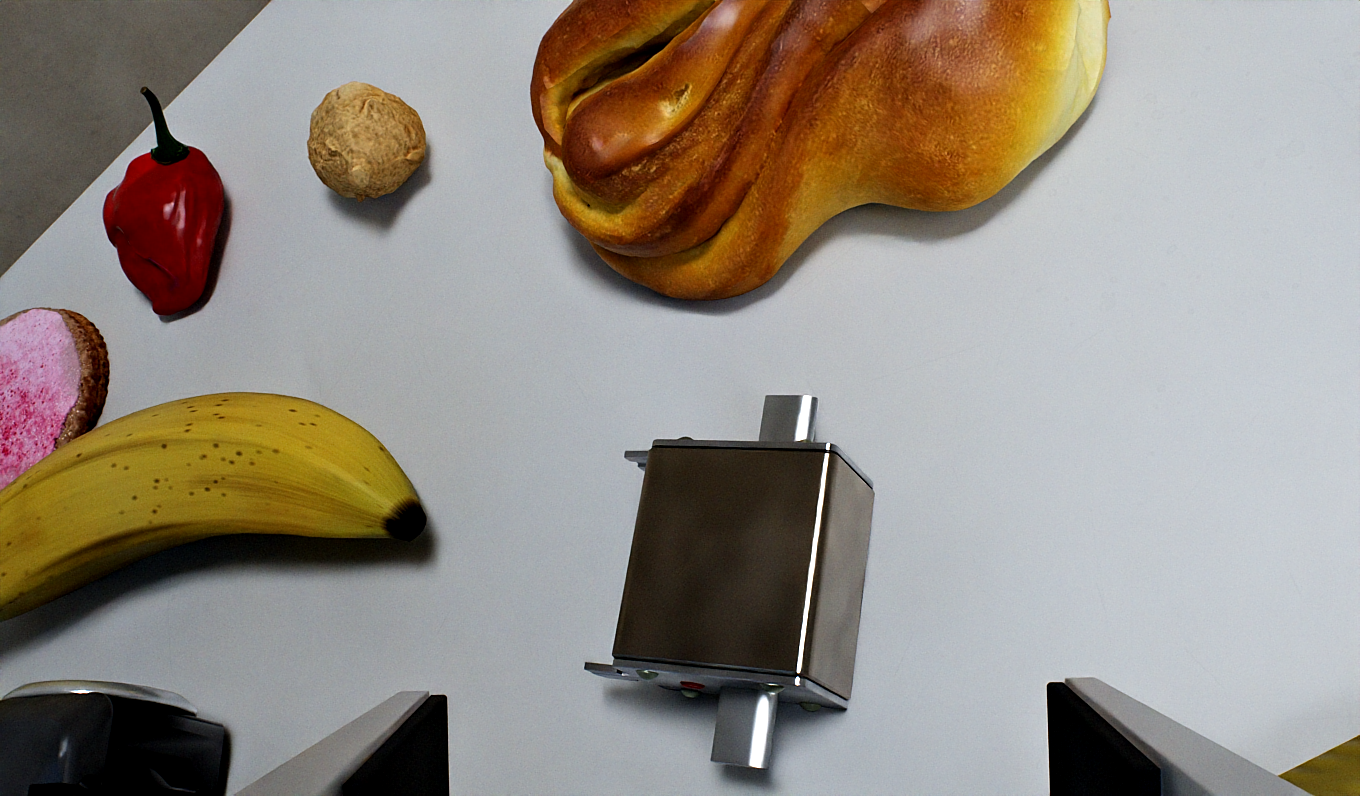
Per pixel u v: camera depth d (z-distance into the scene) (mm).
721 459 288
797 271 333
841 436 312
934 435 302
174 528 350
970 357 306
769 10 307
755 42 306
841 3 300
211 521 345
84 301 438
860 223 331
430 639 337
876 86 297
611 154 322
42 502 358
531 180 380
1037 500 288
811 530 274
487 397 358
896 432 306
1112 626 272
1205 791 101
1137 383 288
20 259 460
